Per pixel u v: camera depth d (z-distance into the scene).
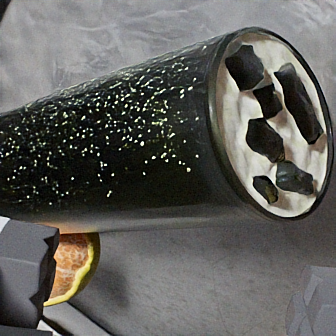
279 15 0.199
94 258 0.306
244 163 0.166
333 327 0.096
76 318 0.402
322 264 0.261
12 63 0.289
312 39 0.198
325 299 0.096
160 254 0.320
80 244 0.302
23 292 0.095
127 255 0.338
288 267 0.274
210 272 0.307
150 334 0.383
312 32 0.196
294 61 0.200
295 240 0.261
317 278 0.103
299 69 0.201
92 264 0.305
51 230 0.105
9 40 0.279
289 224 0.257
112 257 0.347
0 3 0.267
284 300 0.290
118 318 0.392
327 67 0.201
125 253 0.337
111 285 0.369
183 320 0.351
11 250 0.095
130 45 0.242
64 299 0.306
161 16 0.225
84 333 0.394
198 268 0.310
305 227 0.253
